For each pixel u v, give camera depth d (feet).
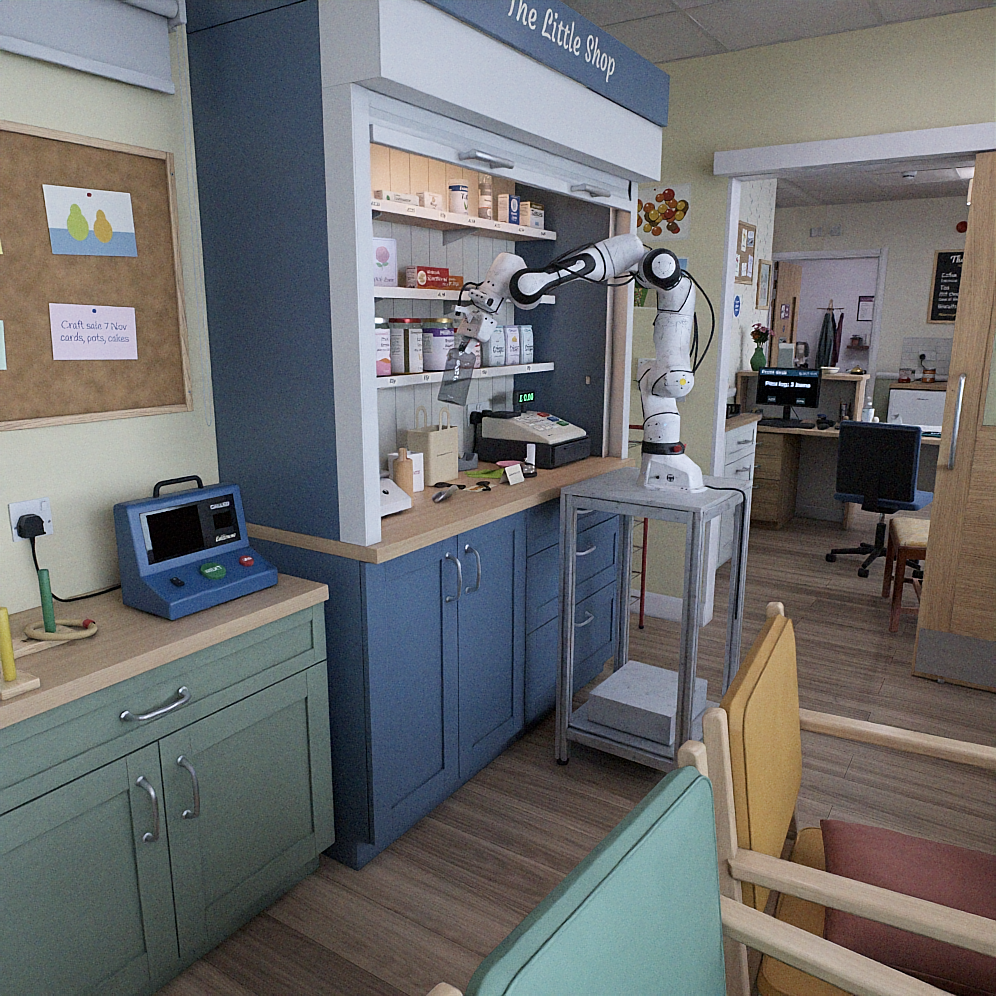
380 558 6.302
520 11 6.588
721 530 14.972
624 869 2.782
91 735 4.942
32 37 5.271
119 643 5.255
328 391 6.226
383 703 6.771
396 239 8.664
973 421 10.089
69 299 5.804
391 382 7.924
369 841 6.949
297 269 6.169
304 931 6.406
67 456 5.980
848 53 10.280
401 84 5.624
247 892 6.170
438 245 9.280
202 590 5.814
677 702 7.847
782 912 4.560
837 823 4.897
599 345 10.223
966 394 10.077
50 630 5.243
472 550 7.496
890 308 25.243
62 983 4.983
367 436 6.167
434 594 7.244
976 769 8.762
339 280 5.960
